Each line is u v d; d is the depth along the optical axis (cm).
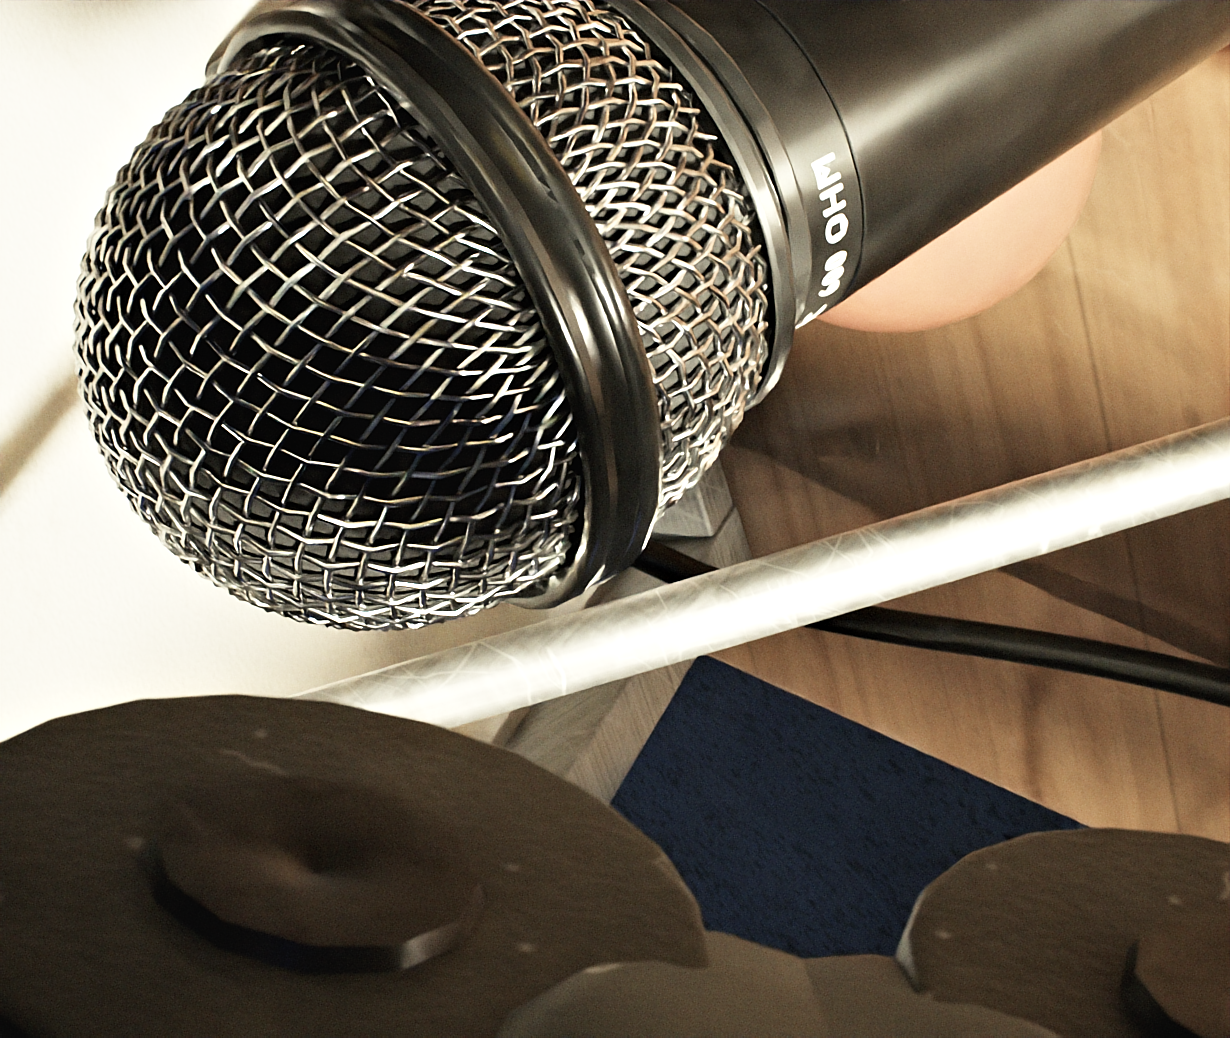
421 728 5.1
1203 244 32.1
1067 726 40.9
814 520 44.6
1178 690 35.9
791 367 42.6
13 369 29.9
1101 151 32.9
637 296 16.6
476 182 16.0
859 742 217.9
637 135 17.0
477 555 17.0
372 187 16.0
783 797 236.7
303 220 16.1
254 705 5.1
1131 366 34.8
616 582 45.2
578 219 16.1
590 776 40.0
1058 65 19.9
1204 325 33.0
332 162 16.2
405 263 15.9
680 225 17.0
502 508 16.8
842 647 46.2
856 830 227.1
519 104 16.5
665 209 16.8
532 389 16.4
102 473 31.4
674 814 261.2
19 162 30.3
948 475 40.2
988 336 37.3
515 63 16.8
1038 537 22.0
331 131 16.2
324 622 17.8
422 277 15.9
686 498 45.4
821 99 18.4
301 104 16.5
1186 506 22.0
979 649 38.0
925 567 22.0
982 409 38.4
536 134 16.2
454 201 16.1
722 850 255.4
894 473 41.6
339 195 16.0
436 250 16.0
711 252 17.3
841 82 18.5
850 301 30.5
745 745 237.9
